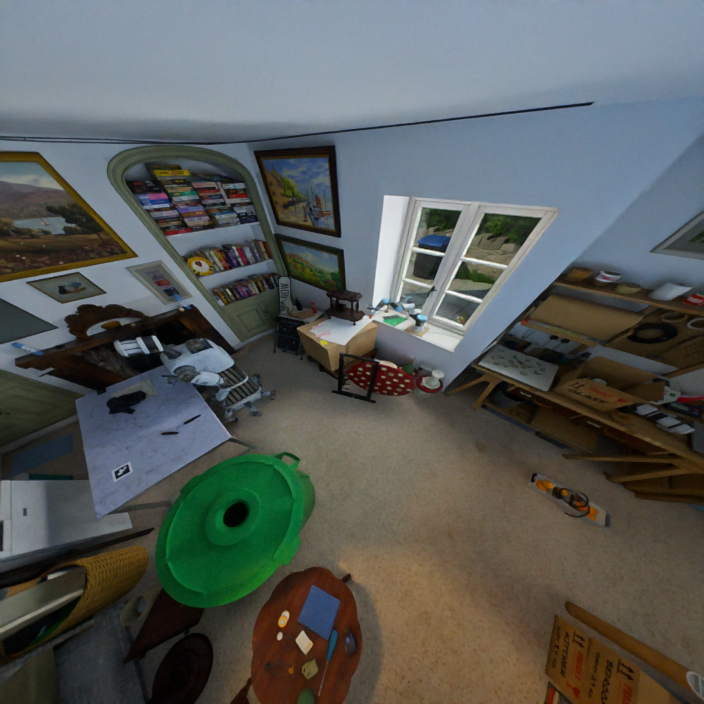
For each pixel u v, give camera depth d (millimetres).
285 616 1010
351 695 1075
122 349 1168
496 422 2195
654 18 269
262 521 1017
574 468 1860
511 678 1106
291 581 1126
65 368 1805
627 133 699
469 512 1633
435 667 1132
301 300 3160
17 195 1220
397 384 2148
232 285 2572
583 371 1509
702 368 1390
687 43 328
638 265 1255
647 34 303
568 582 1357
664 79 473
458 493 1727
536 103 655
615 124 701
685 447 1242
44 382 1861
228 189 1883
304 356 2977
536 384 1550
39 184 1243
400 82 471
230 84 471
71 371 1847
